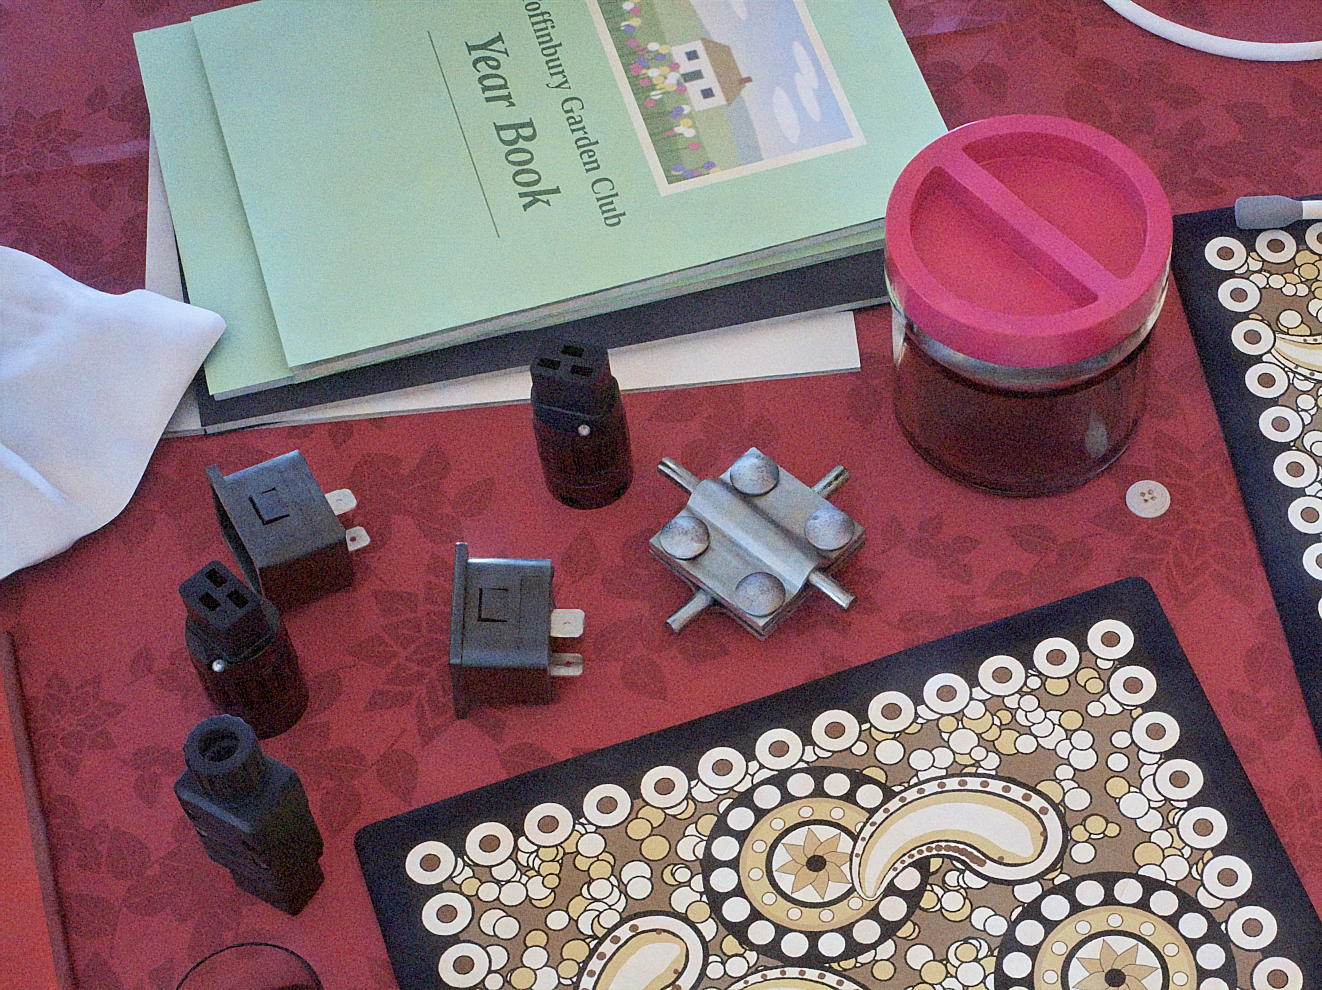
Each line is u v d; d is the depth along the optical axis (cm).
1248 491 106.2
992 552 105.2
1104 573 104.8
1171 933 96.6
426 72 115.1
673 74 115.1
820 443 107.8
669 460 103.9
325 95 114.4
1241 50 117.8
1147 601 103.6
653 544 102.4
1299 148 115.8
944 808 99.1
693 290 110.6
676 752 100.2
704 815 98.9
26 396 107.0
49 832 98.8
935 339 98.8
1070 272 98.2
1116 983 95.6
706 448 107.7
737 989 95.4
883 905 97.1
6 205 113.9
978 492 106.7
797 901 97.1
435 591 104.2
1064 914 96.9
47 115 116.4
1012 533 105.7
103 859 98.3
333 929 96.9
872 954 96.1
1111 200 101.7
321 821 99.1
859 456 107.5
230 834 91.6
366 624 103.4
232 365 107.8
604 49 115.8
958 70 118.0
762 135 113.4
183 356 107.0
